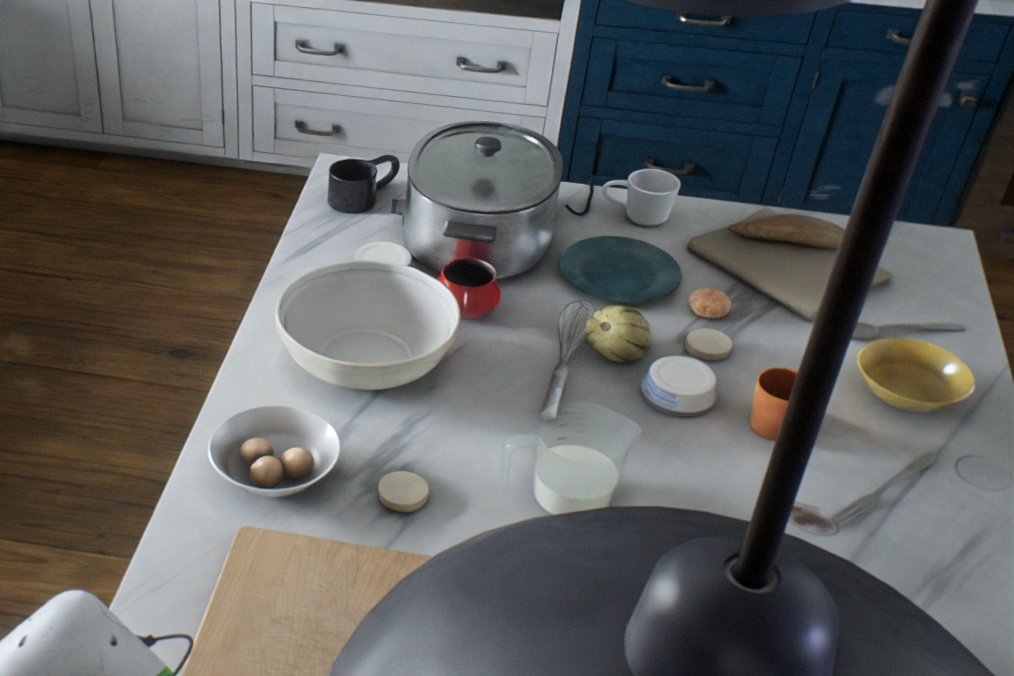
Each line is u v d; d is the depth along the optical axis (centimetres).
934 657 75.9
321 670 169.6
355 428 206.2
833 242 241.1
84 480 311.0
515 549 81.8
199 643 172.4
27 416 327.5
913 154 49.8
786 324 229.0
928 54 47.2
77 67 396.4
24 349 347.1
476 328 226.0
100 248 382.6
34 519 301.6
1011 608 183.3
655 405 210.8
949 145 360.0
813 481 200.1
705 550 68.0
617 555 78.1
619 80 366.6
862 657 72.2
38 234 387.5
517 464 201.0
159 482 310.9
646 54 359.3
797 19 345.4
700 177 381.3
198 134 403.6
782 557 67.7
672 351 222.6
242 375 215.3
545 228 234.3
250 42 379.8
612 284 235.9
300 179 413.3
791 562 67.6
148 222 393.3
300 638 173.2
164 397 333.5
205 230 390.6
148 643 145.0
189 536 188.7
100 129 409.3
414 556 184.1
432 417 208.5
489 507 194.1
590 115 374.2
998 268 384.9
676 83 364.0
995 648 178.1
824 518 194.5
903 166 50.1
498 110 378.7
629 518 83.9
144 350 347.5
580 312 230.1
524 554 80.9
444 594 79.8
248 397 211.3
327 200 254.4
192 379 338.9
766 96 360.6
